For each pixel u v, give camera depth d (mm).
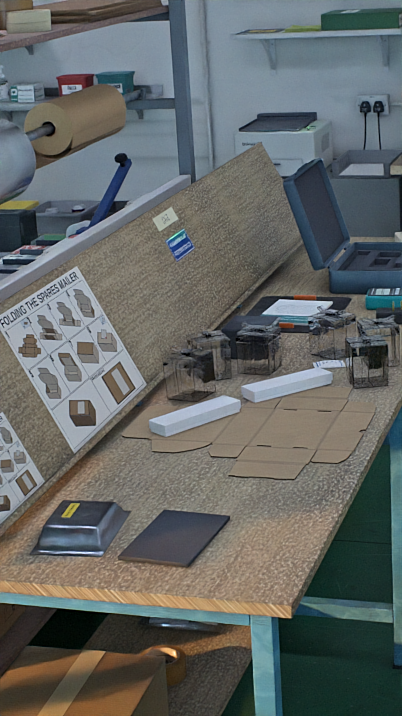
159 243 3523
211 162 6747
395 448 3354
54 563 2346
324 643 3671
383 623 3755
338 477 2628
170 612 2255
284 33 6201
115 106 3962
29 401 2699
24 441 2624
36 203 6977
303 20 6440
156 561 2317
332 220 4118
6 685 2799
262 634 2217
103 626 3459
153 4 4072
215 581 2247
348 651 3624
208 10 6555
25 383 2715
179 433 2895
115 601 2243
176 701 3106
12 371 2694
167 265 3506
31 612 3498
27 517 2536
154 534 2414
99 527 2392
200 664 3255
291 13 6447
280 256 4220
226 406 2970
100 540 2381
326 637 3701
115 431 2938
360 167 6298
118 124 3999
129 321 3199
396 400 3018
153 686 2800
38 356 2797
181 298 3491
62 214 6676
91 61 6796
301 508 2502
